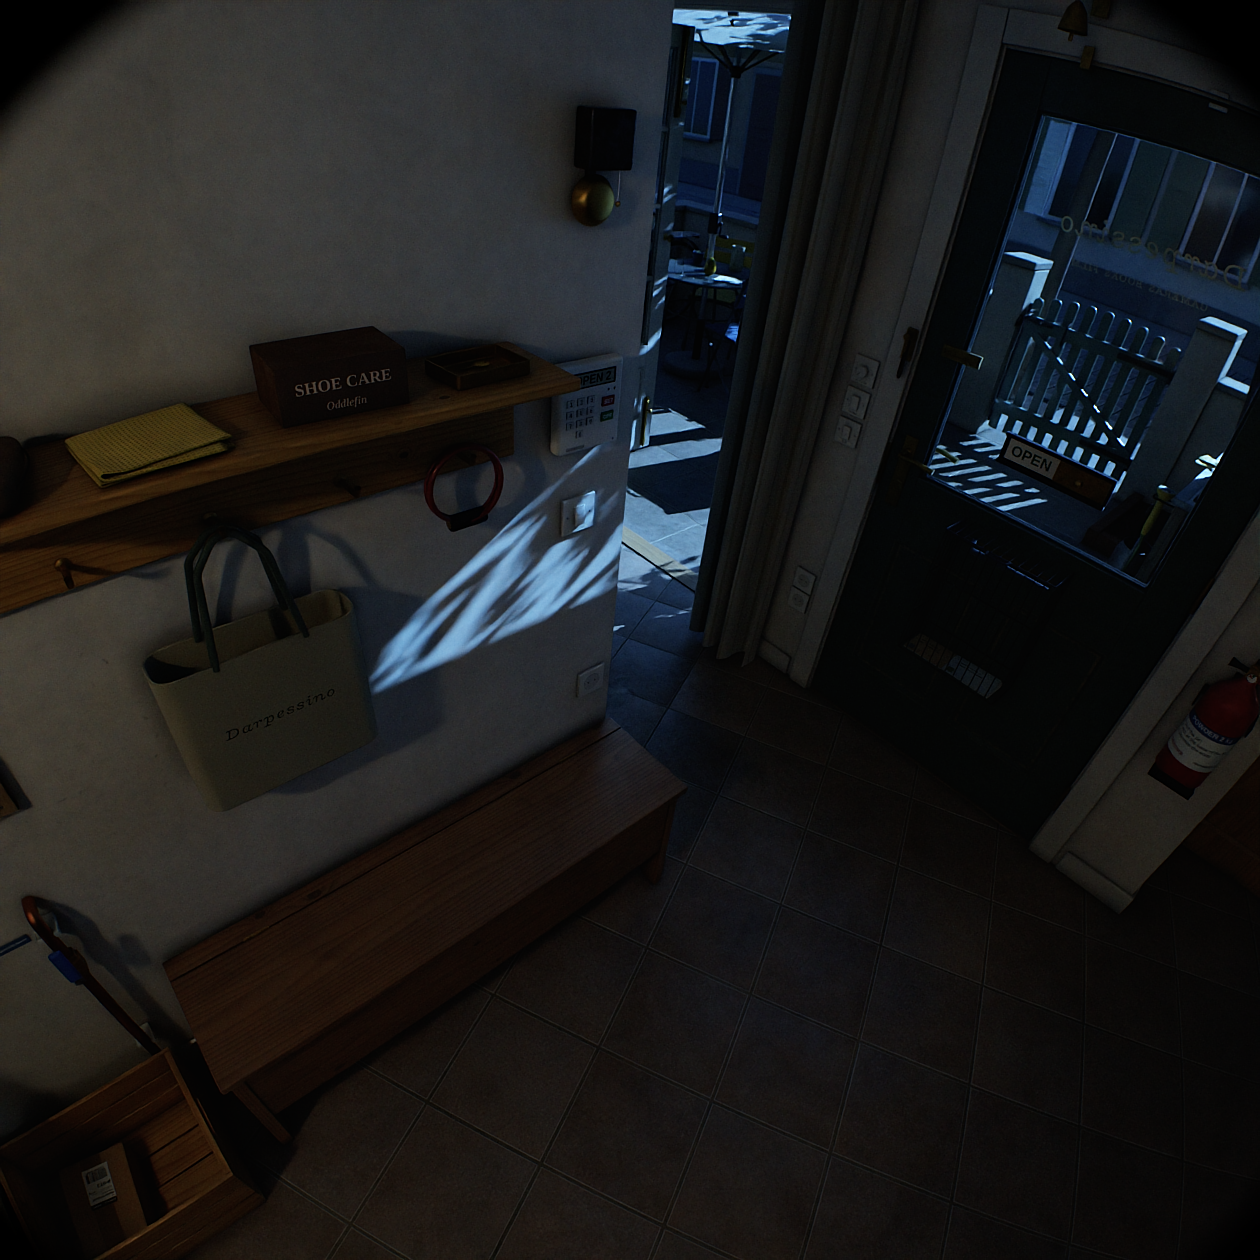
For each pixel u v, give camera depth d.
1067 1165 1.640
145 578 1.008
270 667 1.107
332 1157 1.544
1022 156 1.625
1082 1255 1.476
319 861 1.596
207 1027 1.321
